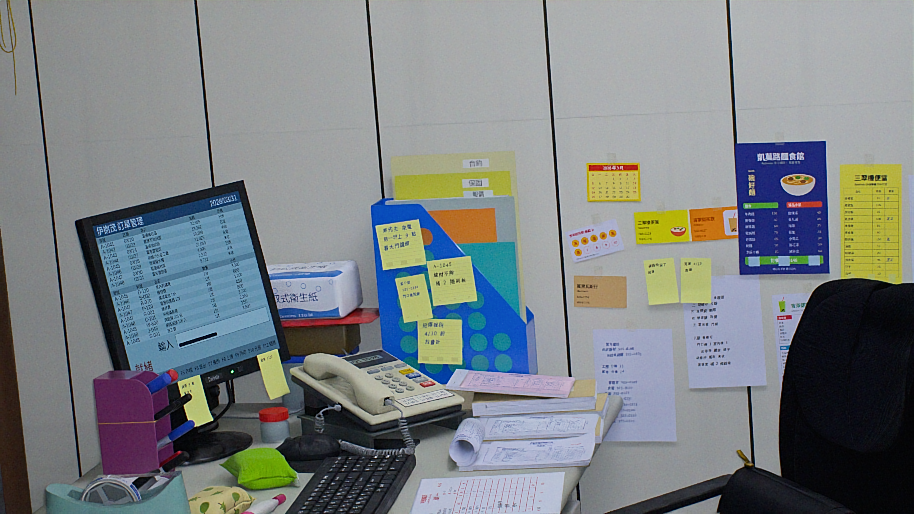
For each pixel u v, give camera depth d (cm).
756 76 380.0
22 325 416.7
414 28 390.8
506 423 372.7
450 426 379.9
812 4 375.8
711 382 391.0
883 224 379.9
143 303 364.3
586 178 389.3
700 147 384.2
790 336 386.8
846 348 343.0
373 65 393.8
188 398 342.4
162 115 403.4
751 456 392.4
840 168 379.6
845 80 377.0
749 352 388.8
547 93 388.0
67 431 418.7
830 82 377.6
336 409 371.2
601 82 385.7
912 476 341.9
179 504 323.2
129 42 402.2
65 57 405.3
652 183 387.0
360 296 396.6
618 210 389.1
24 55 406.8
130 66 403.0
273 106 398.8
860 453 336.1
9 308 416.6
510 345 388.3
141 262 365.6
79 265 412.1
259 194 402.3
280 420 378.9
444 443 371.2
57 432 419.1
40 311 415.4
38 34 405.5
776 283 385.7
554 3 384.9
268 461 351.7
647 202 387.8
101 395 342.7
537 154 390.3
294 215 401.7
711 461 393.9
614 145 387.2
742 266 386.0
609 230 390.1
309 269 393.6
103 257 359.6
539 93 388.3
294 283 390.8
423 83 392.3
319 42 394.8
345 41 393.8
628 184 387.9
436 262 388.3
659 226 388.0
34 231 412.7
